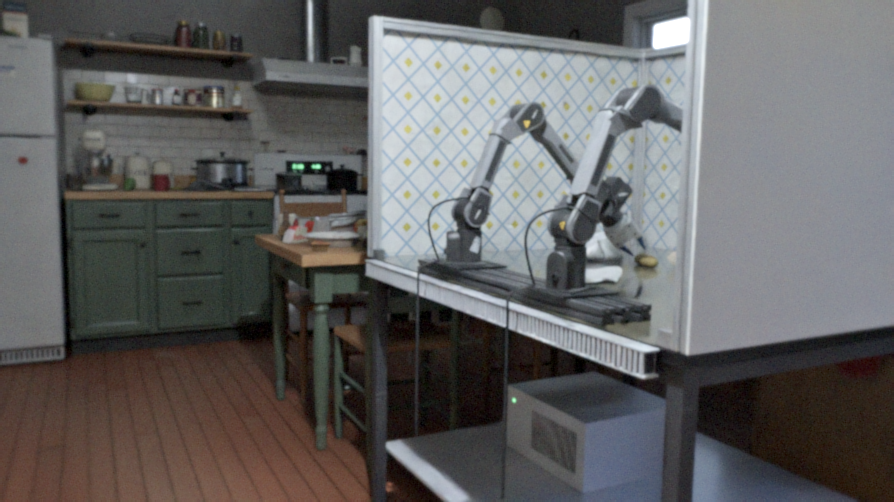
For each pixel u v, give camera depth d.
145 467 2.558
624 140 2.572
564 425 1.961
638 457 1.983
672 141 2.471
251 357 4.038
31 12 4.235
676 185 2.462
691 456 1.103
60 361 3.894
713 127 1.031
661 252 2.392
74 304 3.938
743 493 1.917
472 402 3.330
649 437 1.995
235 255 4.295
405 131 2.166
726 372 1.121
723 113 1.038
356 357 4.079
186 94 4.551
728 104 1.041
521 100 2.349
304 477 2.498
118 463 2.588
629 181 2.603
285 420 3.053
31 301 3.746
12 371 3.694
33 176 3.692
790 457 2.261
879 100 1.209
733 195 1.065
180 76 4.637
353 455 2.697
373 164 2.096
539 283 1.508
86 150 4.436
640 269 1.970
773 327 1.139
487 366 3.110
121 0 4.440
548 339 1.309
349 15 5.096
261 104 4.883
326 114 5.093
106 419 3.028
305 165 4.989
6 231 3.663
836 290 1.206
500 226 2.361
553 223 1.404
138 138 4.561
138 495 2.342
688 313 1.052
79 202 3.910
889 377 1.972
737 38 1.036
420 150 2.196
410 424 3.031
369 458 2.532
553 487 1.934
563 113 2.434
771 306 1.131
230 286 4.320
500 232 2.363
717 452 2.195
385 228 2.167
